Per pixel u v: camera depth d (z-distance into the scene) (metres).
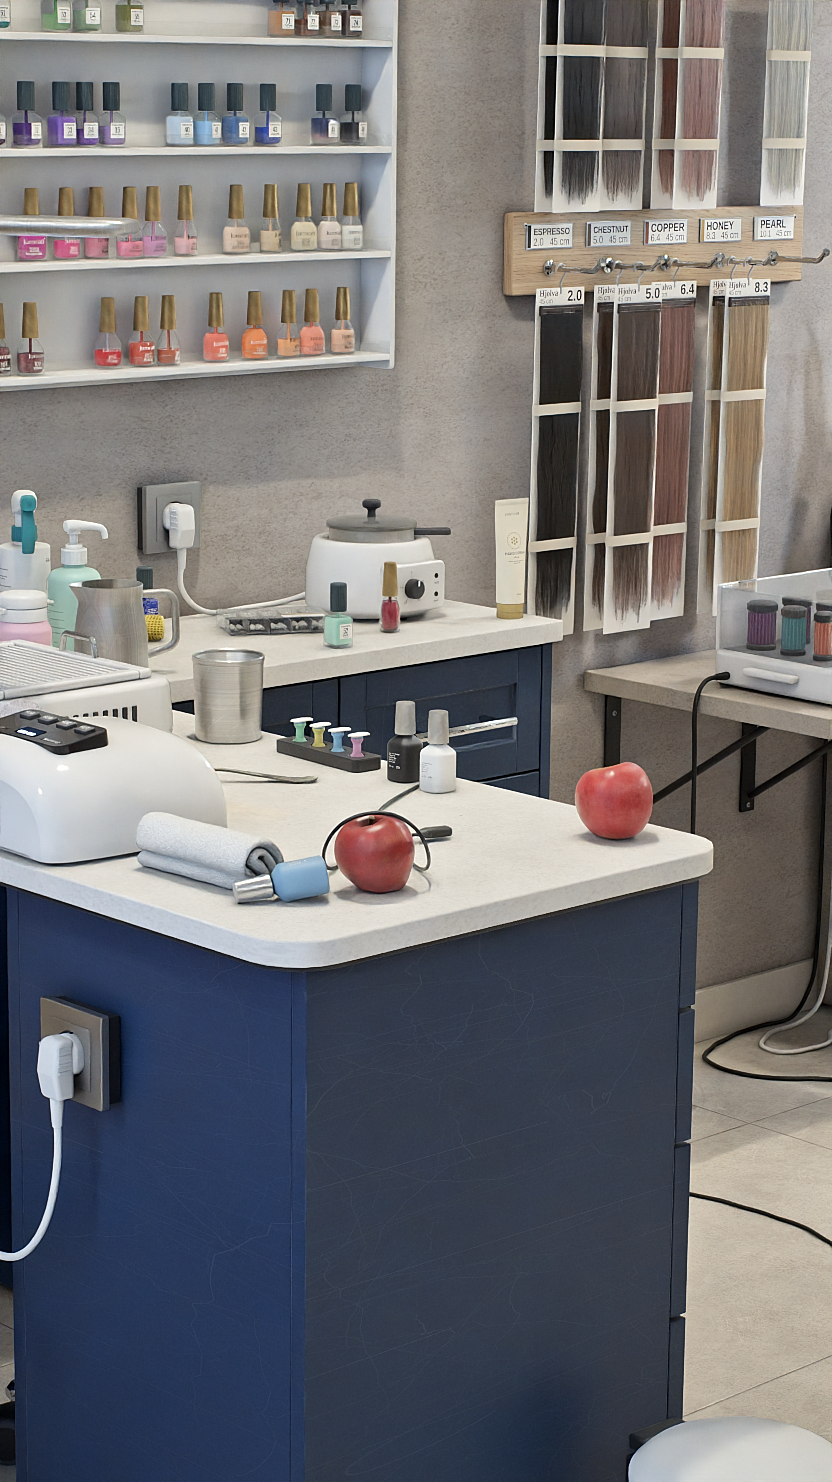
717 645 4.350
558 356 4.244
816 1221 3.994
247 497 3.970
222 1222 2.585
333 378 4.038
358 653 3.678
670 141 4.337
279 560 4.023
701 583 4.529
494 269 4.204
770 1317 3.681
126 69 3.721
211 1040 2.563
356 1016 2.507
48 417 3.738
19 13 3.605
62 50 3.654
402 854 2.563
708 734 4.656
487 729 3.802
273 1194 2.530
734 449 4.475
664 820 4.618
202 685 3.152
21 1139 2.784
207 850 2.584
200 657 3.188
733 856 4.740
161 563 3.891
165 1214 2.641
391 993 2.530
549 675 3.924
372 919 2.503
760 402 4.496
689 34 4.268
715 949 4.746
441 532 3.918
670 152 4.346
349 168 3.984
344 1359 2.560
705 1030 4.741
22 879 2.668
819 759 4.846
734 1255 3.875
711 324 4.451
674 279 4.389
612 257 4.327
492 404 4.241
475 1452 2.687
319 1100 2.494
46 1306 2.790
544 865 2.682
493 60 4.143
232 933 2.468
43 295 3.690
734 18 4.450
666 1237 2.818
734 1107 4.436
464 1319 2.651
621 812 2.749
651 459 4.353
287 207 3.924
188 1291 2.632
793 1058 4.662
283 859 2.585
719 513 4.485
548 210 4.199
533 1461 2.741
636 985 2.736
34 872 2.654
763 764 4.755
